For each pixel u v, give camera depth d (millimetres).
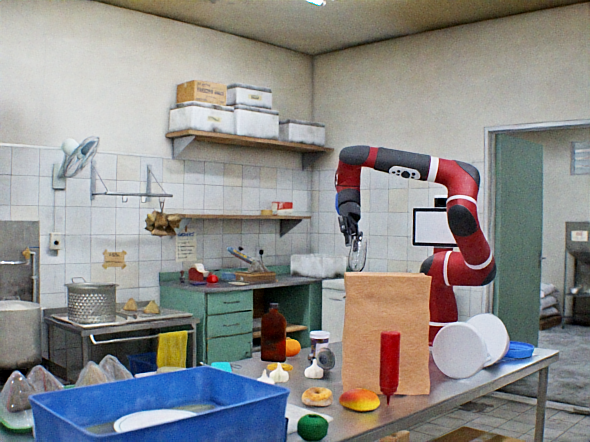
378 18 4712
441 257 2407
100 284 4175
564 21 4170
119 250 4510
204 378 1594
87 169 4318
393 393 1709
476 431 2491
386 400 1764
